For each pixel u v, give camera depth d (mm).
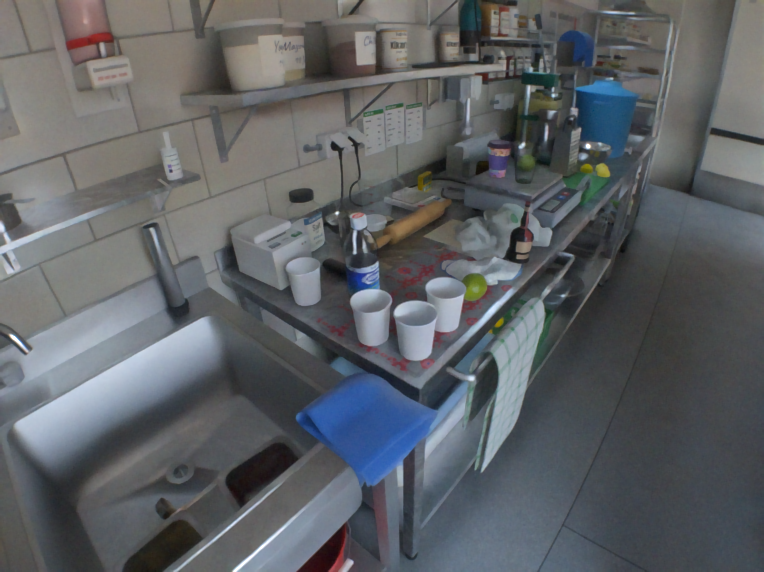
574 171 1646
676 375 1833
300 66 904
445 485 1232
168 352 887
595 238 2362
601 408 1709
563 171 1605
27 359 738
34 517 516
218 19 839
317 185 1263
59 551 521
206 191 983
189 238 991
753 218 3484
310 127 1161
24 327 741
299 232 998
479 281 874
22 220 621
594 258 2221
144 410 881
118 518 773
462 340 798
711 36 3222
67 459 757
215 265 1077
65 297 795
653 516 1261
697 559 1101
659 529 1216
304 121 1137
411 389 712
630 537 1211
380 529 915
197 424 1004
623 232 2775
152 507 802
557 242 1143
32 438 685
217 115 928
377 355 770
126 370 817
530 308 886
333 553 1074
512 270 999
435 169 1702
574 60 2272
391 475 773
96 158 756
